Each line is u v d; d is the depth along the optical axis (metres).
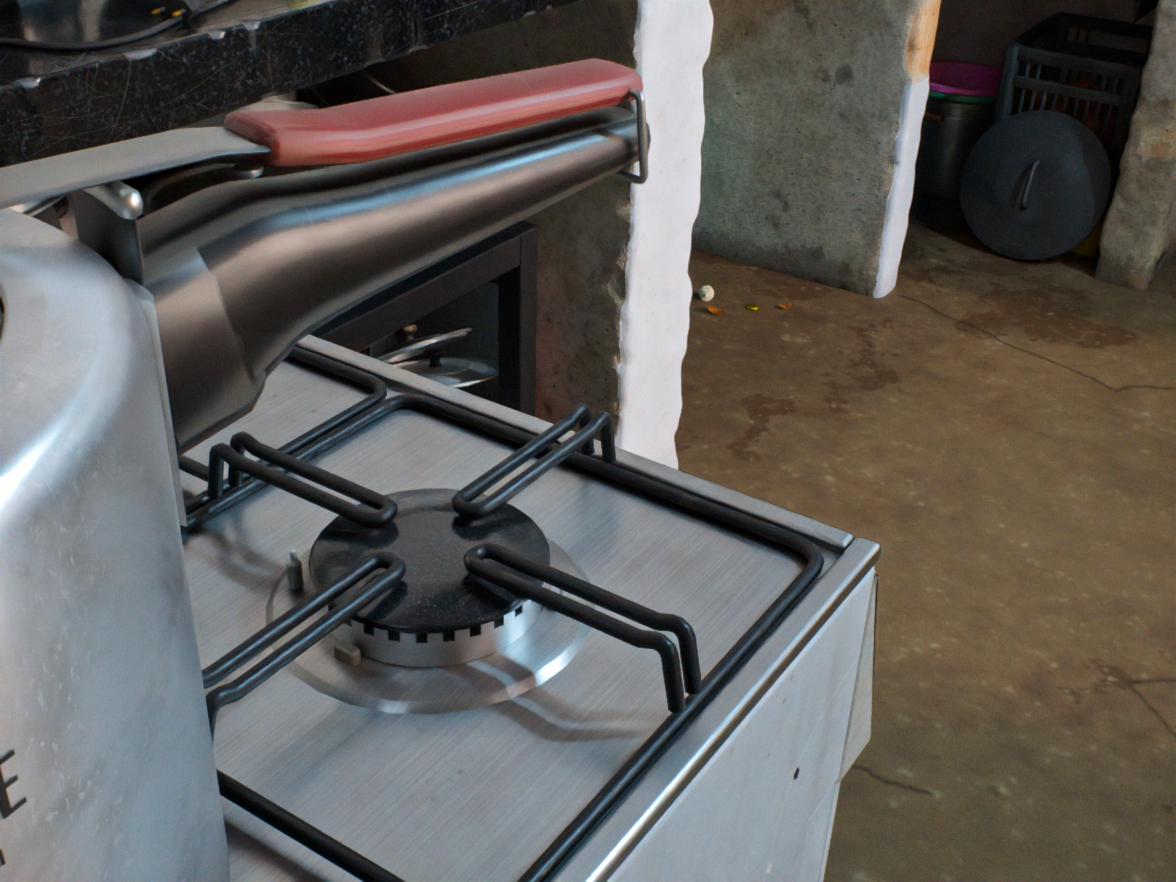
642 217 1.895
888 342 2.701
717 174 2.970
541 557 0.515
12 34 1.108
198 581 0.537
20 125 1.008
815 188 2.849
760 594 0.540
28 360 0.250
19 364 0.248
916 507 2.187
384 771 0.451
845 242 2.863
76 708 0.247
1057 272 3.029
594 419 0.584
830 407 2.465
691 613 0.528
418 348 2.092
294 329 0.346
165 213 0.332
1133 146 2.837
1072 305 2.879
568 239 1.960
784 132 2.837
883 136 2.717
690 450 2.320
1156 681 1.834
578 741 0.466
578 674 0.496
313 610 0.471
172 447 0.323
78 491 0.236
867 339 2.710
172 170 1.743
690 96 1.902
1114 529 2.149
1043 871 1.543
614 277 1.943
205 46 1.130
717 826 0.493
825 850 0.663
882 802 1.628
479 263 1.737
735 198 2.970
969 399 2.506
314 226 0.338
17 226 0.309
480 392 2.141
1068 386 2.562
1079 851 1.571
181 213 0.328
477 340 2.112
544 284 2.023
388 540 0.518
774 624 0.521
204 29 1.139
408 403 0.658
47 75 1.015
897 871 1.537
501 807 0.438
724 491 0.595
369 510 0.521
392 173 0.361
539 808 0.439
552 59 1.845
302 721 0.470
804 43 2.730
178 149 0.316
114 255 0.312
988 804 1.630
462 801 0.440
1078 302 2.893
